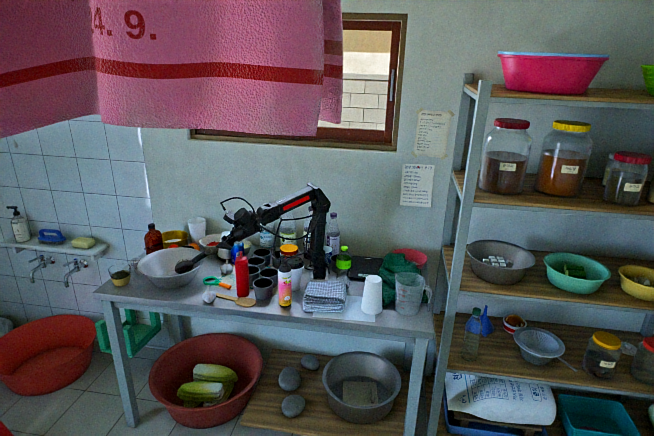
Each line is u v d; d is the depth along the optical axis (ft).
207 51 1.199
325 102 1.423
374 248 7.271
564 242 6.717
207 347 8.257
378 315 5.709
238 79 1.195
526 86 4.900
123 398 6.838
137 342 8.014
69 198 7.868
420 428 7.205
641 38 5.562
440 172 6.617
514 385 6.647
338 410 6.731
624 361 6.357
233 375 7.715
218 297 5.996
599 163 6.206
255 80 1.178
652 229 6.432
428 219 6.929
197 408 6.611
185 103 1.239
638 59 5.654
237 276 5.912
